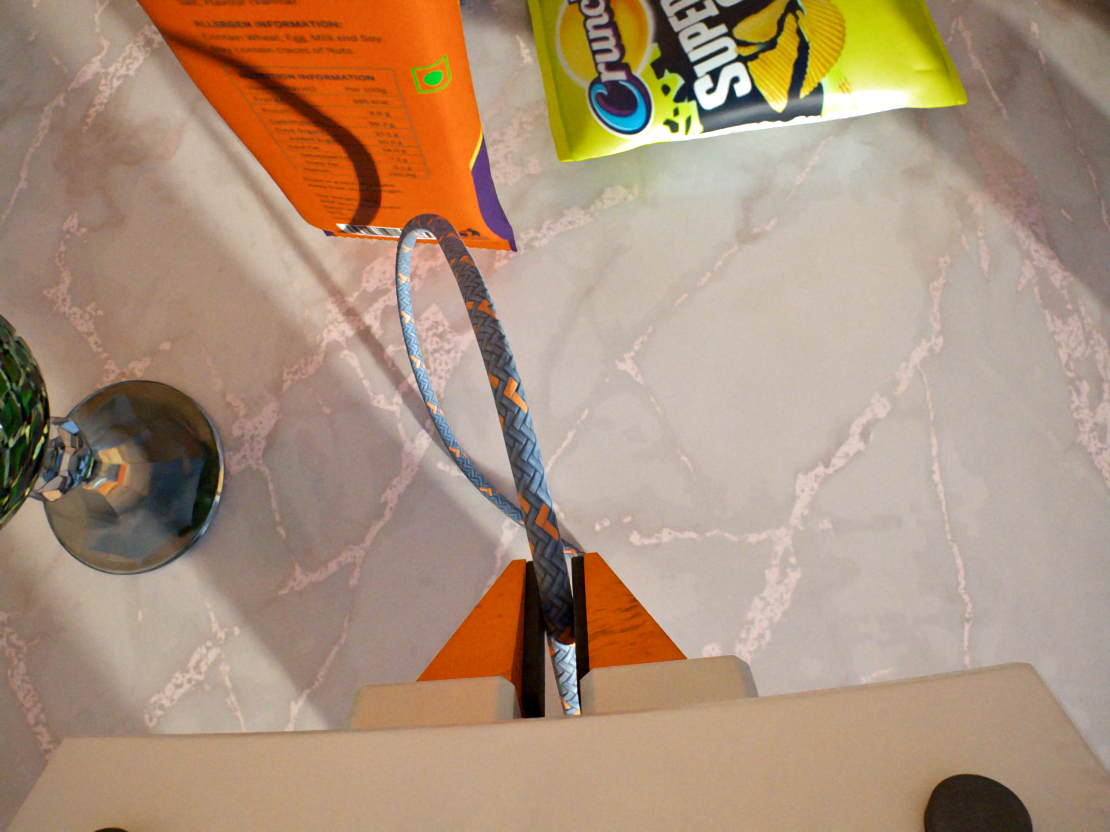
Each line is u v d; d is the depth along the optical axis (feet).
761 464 0.812
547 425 0.823
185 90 0.916
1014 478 0.806
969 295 0.850
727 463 0.813
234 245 0.870
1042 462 0.809
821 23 0.767
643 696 0.217
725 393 0.829
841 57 0.767
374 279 0.859
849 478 0.808
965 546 0.792
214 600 0.788
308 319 0.850
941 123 0.897
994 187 0.879
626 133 0.807
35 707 0.764
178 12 0.406
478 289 0.372
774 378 0.832
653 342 0.841
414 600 0.787
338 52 0.439
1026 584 0.782
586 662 0.282
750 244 0.864
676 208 0.874
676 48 0.790
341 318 0.850
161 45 0.932
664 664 0.228
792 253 0.862
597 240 0.866
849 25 0.768
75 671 0.772
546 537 0.310
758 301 0.850
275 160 0.593
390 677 0.771
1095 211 0.873
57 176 0.894
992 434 0.816
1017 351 0.836
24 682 0.769
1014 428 0.818
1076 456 0.810
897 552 0.791
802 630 0.776
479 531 0.801
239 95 0.493
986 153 0.889
